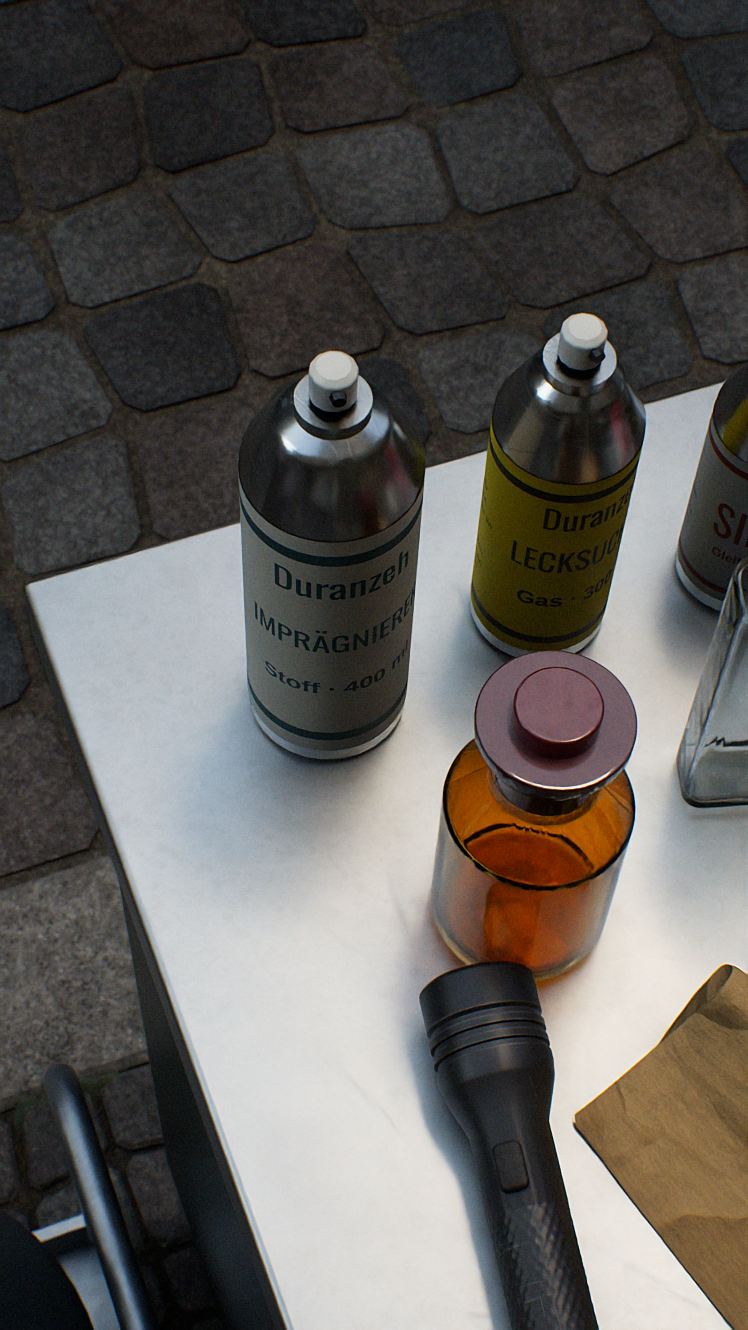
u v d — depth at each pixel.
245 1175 0.774
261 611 0.788
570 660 0.718
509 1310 0.733
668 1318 0.751
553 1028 0.808
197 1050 0.799
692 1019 0.751
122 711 0.875
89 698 0.878
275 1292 0.752
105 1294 1.632
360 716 0.837
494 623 0.879
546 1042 0.775
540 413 0.770
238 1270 1.184
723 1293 0.752
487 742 0.700
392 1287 0.754
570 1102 0.792
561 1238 0.734
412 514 0.743
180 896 0.832
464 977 0.770
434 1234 0.764
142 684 0.883
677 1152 0.766
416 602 0.909
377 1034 0.804
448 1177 0.776
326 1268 0.757
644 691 0.888
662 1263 0.761
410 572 0.778
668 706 0.885
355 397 0.708
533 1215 0.736
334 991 0.813
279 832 0.848
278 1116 0.786
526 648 0.882
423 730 0.875
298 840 0.847
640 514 0.937
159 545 0.920
